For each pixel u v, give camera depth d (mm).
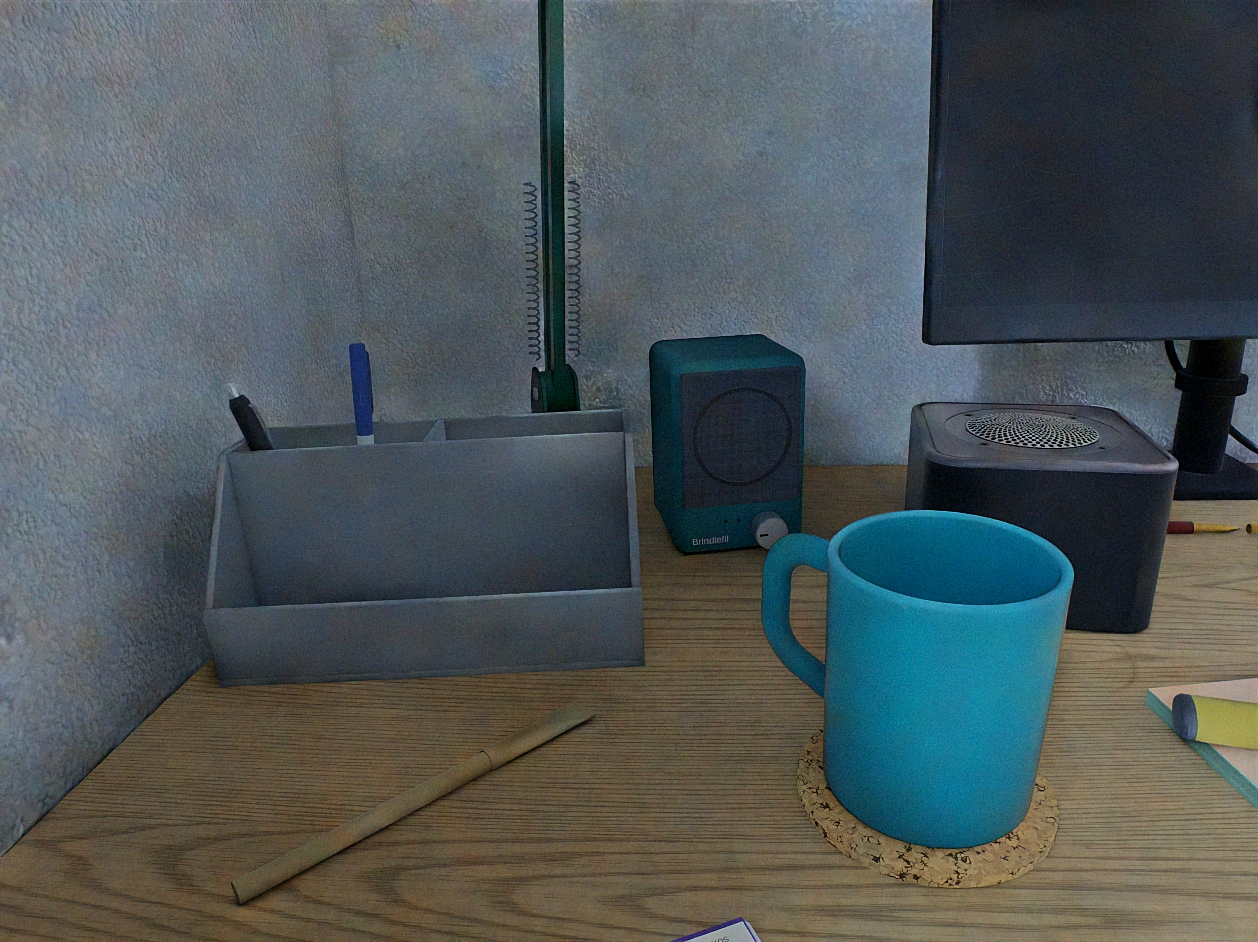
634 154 646
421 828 302
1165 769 312
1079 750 326
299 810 313
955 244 388
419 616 388
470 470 417
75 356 385
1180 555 489
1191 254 383
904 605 247
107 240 405
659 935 254
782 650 338
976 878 263
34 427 360
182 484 465
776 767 327
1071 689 366
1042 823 284
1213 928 243
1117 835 282
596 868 281
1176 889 258
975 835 269
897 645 253
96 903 271
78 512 386
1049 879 266
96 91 395
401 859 288
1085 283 389
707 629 433
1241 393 568
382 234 687
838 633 276
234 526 415
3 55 339
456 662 397
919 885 267
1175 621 417
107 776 335
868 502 594
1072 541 399
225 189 506
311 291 617
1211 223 379
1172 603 435
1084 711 350
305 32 603
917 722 258
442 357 718
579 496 424
